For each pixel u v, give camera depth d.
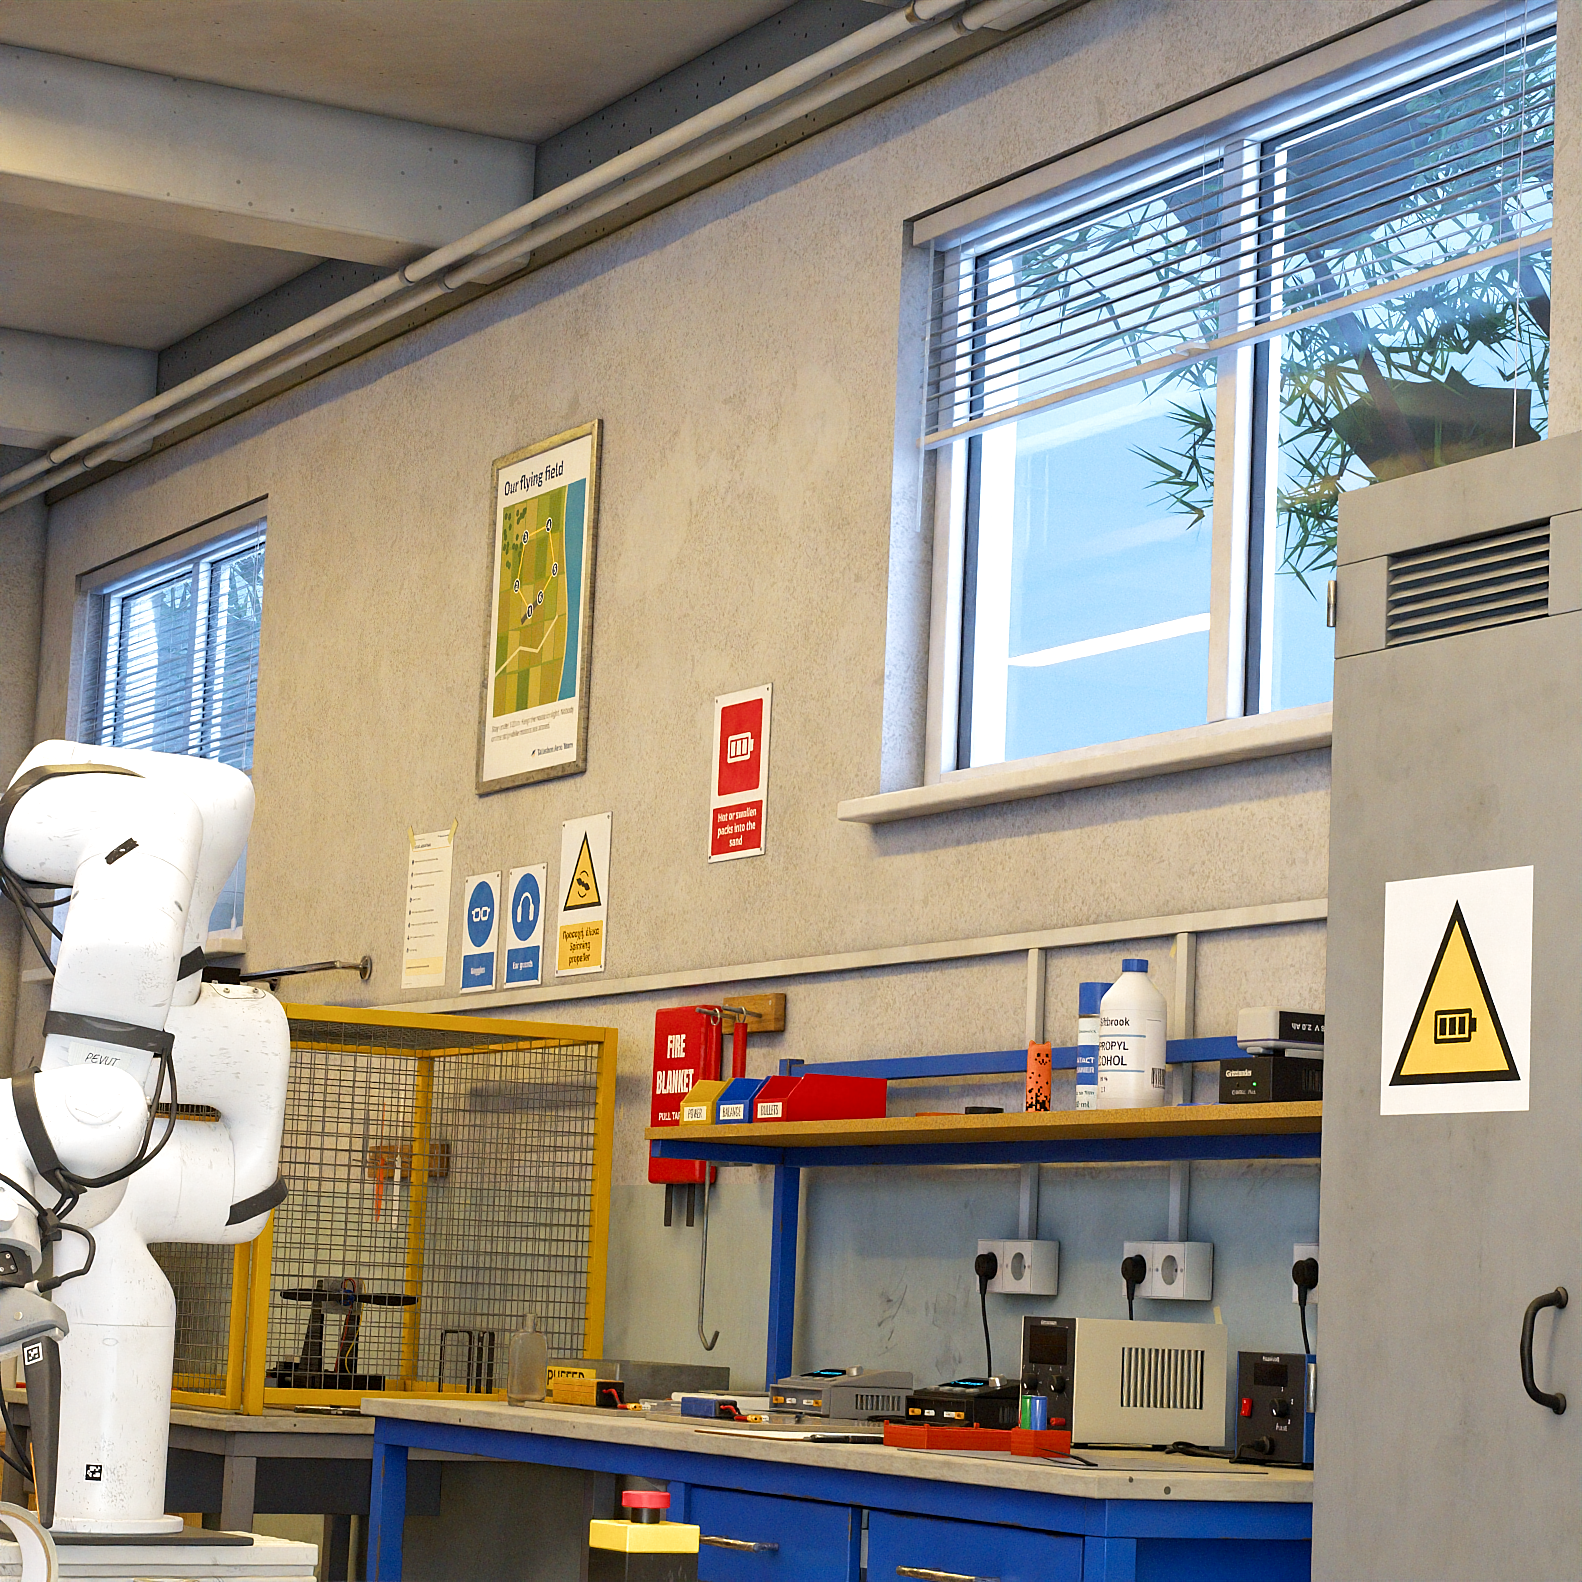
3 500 9.987
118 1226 3.093
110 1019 2.888
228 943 8.594
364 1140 7.803
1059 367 5.978
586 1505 6.754
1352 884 4.250
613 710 7.115
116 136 7.235
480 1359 6.916
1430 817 4.142
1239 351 5.621
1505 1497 3.934
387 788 8.002
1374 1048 4.188
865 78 6.214
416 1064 7.739
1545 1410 3.893
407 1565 7.544
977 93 6.181
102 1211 2.826
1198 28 5.647
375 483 8.215
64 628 9.938
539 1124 7.220
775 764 6.554
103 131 7.224
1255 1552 4.361
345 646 8.275
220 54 7.155
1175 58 5.693
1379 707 4.238
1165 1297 5.334
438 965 7.689
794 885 6.456
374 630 8.143
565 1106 7.131
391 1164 7.742
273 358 8.779
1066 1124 5.148
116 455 9.305
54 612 10.021
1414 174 5.229
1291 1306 5.160
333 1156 8.064
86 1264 2.700
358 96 7.370
